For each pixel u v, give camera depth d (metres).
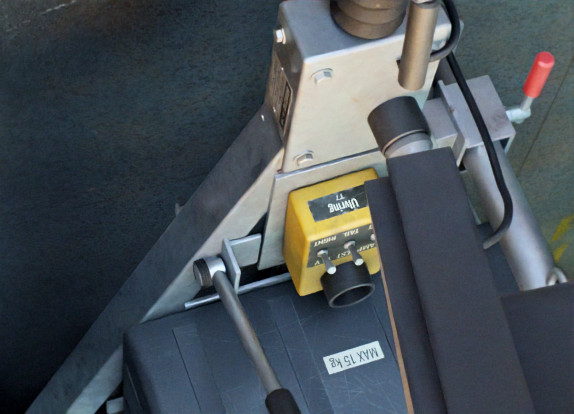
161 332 1.808
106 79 2.254
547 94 2.847
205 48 2.275
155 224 2.755
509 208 1.499
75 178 2.494
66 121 2.321
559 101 2.895
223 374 1.791
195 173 2.630
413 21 1.282
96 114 2.335
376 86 1.489
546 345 0.106
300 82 1.433
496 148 1.699
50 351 3.116
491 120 1.701
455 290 0.101
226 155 1.646
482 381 0.092
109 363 1.920
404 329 0.100
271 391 1.582
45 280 2.802
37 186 2.472
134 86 2.301
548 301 0.111
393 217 0.112
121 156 2.483
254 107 2.493
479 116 1.552
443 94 1.693
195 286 1.793
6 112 2.236
